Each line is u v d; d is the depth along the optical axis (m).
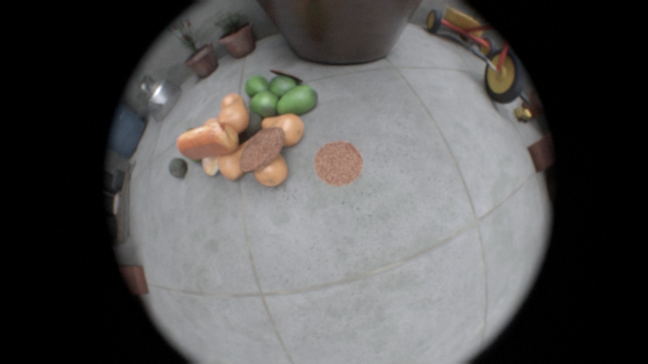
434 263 0.263
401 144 0.338
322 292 0.267
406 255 0.275
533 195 0.259
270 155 0.261
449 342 0.191
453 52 0.468
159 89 0.374
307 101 0.331
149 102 0.329
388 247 0.283
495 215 0.271
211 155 0.270
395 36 0.318
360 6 0.196
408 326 0.228
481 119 0.349
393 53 0.445
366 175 0.324
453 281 0.245
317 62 0.442
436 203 0.297
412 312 0.238
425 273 0.260
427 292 0.247
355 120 0.363
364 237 0.292
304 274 0.280
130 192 0.387
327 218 0.307
